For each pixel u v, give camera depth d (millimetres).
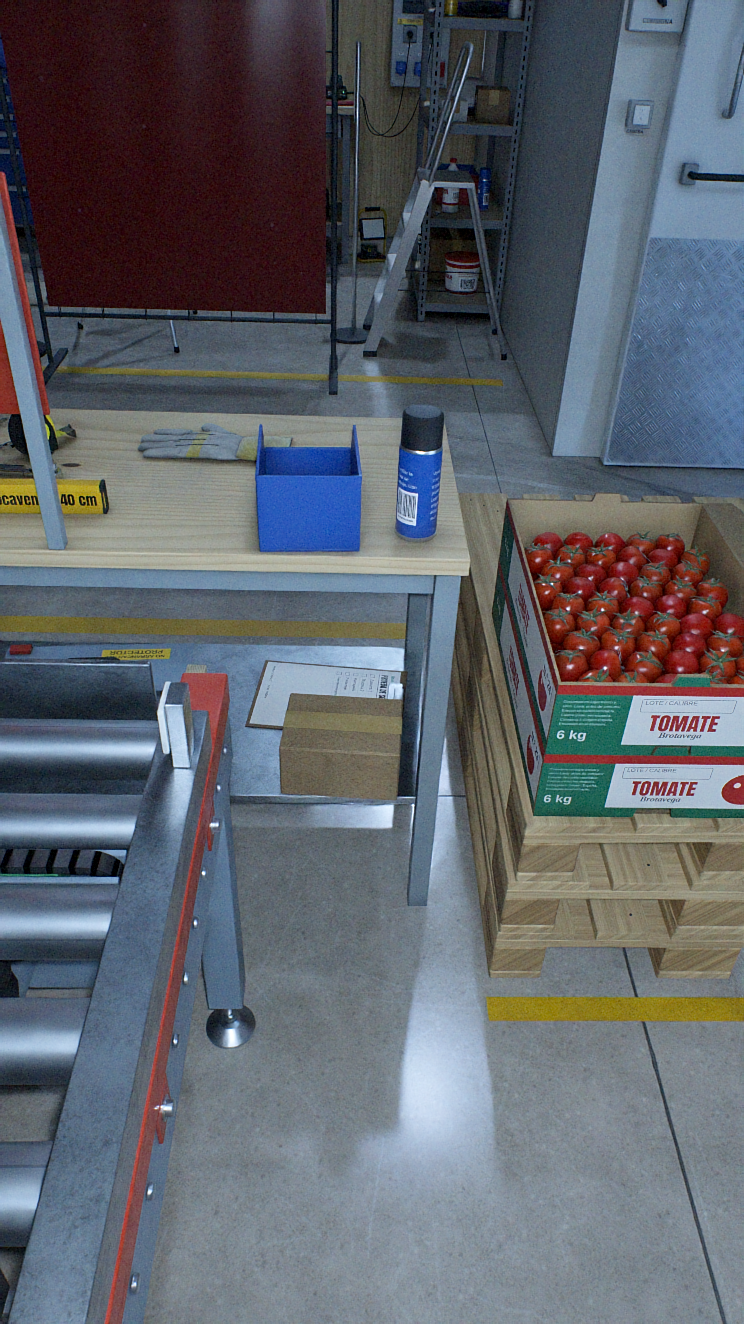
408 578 1434
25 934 973
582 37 3334
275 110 3677
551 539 1789
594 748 1447
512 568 1769
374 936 1847
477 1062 1642
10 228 1125
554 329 3713
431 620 1481
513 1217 1440
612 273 3290
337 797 1739
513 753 1657
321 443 1711
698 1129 1562
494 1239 1414
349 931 1854
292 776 1705
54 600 2754
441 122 4283
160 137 3714
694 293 3235
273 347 4622
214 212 3893
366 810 2120
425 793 1709
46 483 1306
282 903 1902
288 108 3676
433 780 1690
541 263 3992
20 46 3512
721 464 3634
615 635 1536
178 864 910
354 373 4374
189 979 962
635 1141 1542
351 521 1369
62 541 1363
